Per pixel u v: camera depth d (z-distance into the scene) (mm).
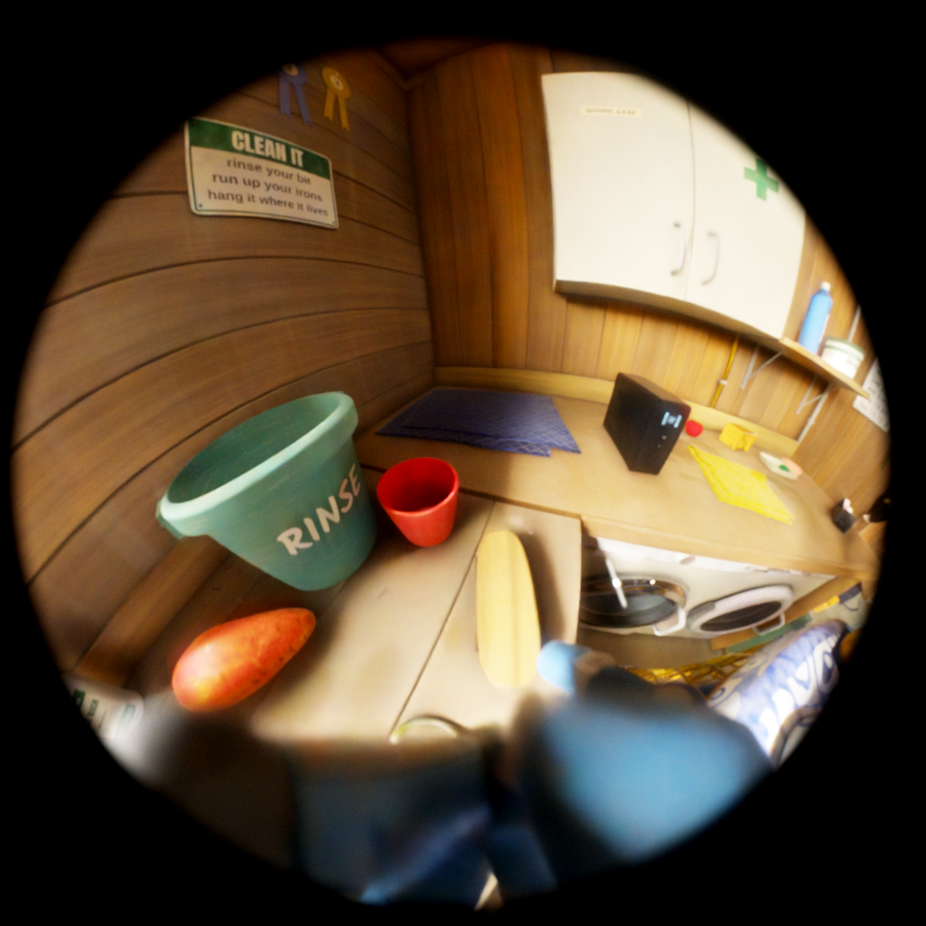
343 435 179
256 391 298
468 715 124
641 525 264
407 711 129
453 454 469
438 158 302
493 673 126
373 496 380
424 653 177
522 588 184
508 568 204
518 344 717
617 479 355
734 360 330
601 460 408
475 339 770
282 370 336
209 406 223
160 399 145
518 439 476
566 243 309
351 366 503
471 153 270
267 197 132
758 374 286
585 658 54
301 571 191
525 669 125
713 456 359
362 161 213
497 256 527
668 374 511
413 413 654
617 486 340
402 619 208
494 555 218
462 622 202
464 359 845
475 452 469
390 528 318
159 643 107
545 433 482
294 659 158
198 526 92
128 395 98
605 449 440
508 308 642
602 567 448
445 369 888
